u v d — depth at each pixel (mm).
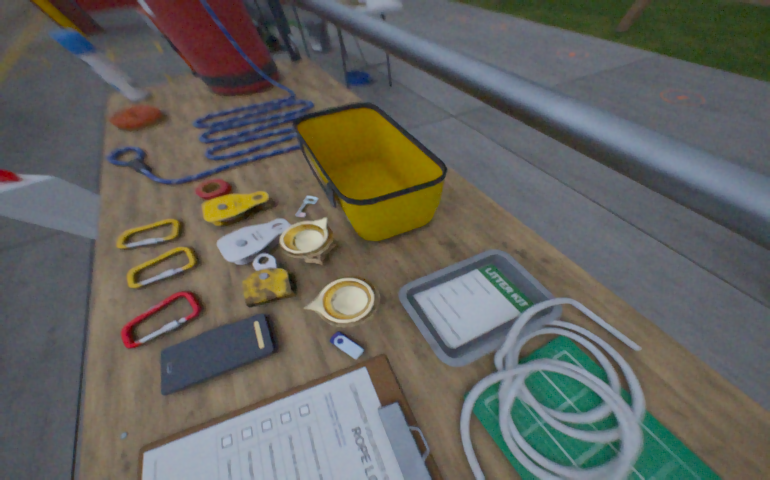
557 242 1311
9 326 1162
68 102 2556
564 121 210
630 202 1453
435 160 306
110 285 389
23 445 896
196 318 352
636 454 239
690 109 2004
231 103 734
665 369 292
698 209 169
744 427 259
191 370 298
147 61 3169
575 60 2651
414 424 269
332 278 381
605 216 1399
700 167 160
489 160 1731
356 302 307
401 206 307
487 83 254
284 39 829
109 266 411
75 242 1447
